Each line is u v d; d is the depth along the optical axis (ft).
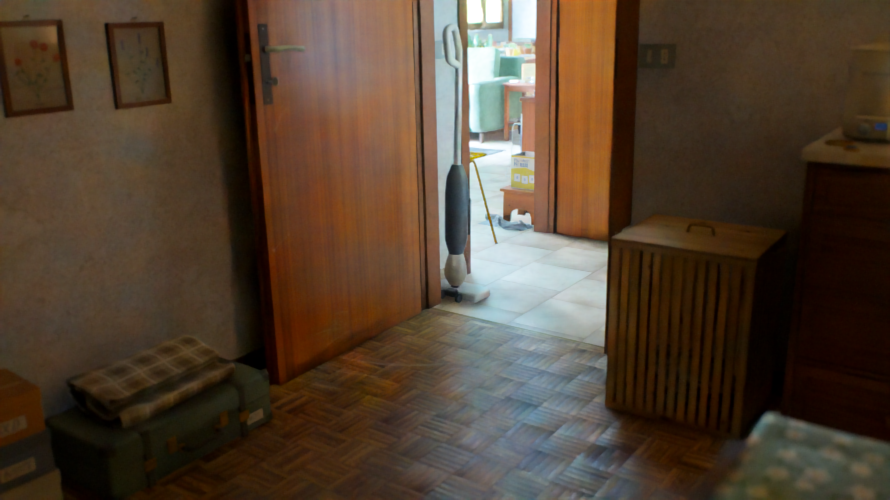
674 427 7.804
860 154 5.889
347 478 7.066
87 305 7.426
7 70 6.491
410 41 9.920
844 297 6.273
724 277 7.197
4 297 6.778
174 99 7.864
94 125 7.220
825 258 6.257
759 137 7.907
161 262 8.022
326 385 8.883
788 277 8.067
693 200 8.458
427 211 10.774
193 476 7.138
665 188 8.608
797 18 7.443
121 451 6.649
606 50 13.314
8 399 6.159
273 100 8.160
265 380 7.917
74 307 7.322
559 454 7.377
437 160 10.788
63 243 7.145
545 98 14.215
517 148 24.484
